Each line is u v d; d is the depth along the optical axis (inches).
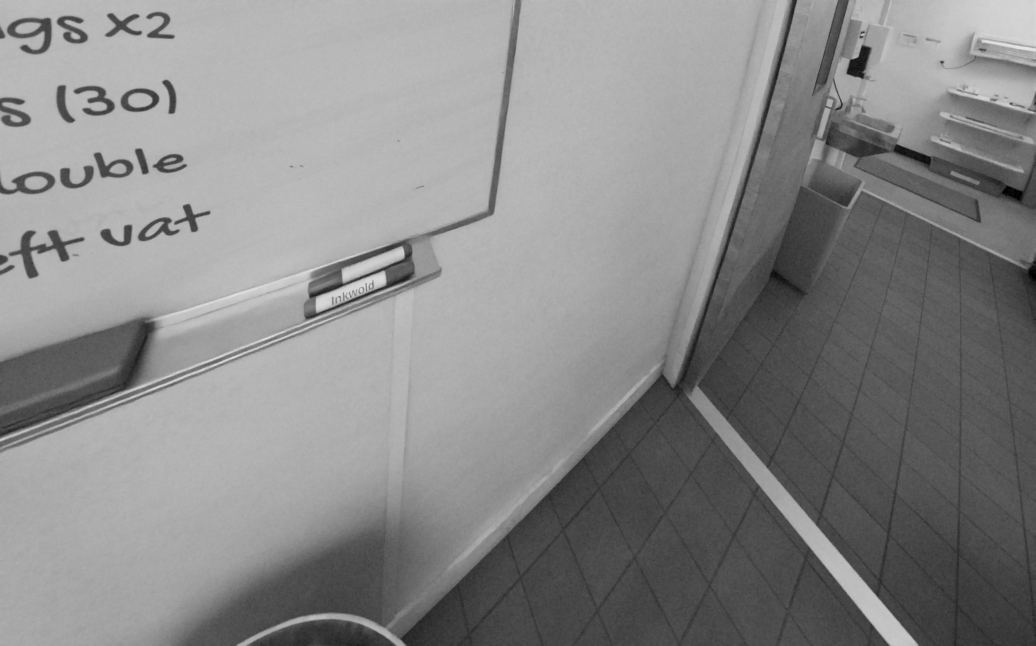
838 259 76.57
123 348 10.23
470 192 19.47
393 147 16.13
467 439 25.06
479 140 19.08
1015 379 51.62
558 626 26.87
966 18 126.17
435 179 17.89
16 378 8.91
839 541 33.28
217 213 12.32
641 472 37.95
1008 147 115.27
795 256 67.96
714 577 30.42
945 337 58.65
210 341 11.72
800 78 41.78
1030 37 112.20
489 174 20.03
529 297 25.60
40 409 8.70
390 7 14.75
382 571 22.64
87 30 9.41
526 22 19.79
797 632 27.40
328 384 16.95
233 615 16.21
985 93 120.98
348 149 14.87
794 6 40.00
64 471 11.02
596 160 26.73
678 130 34.02
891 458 40.75
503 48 18.74
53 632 11.54
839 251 79.24
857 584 30.29
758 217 44.84
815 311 62.36
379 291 14.62
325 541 18.94
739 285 48.34
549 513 33.82
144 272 11.27
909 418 45.45
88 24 9.40
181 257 11.86
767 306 62.66
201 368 10.83
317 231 14.73
